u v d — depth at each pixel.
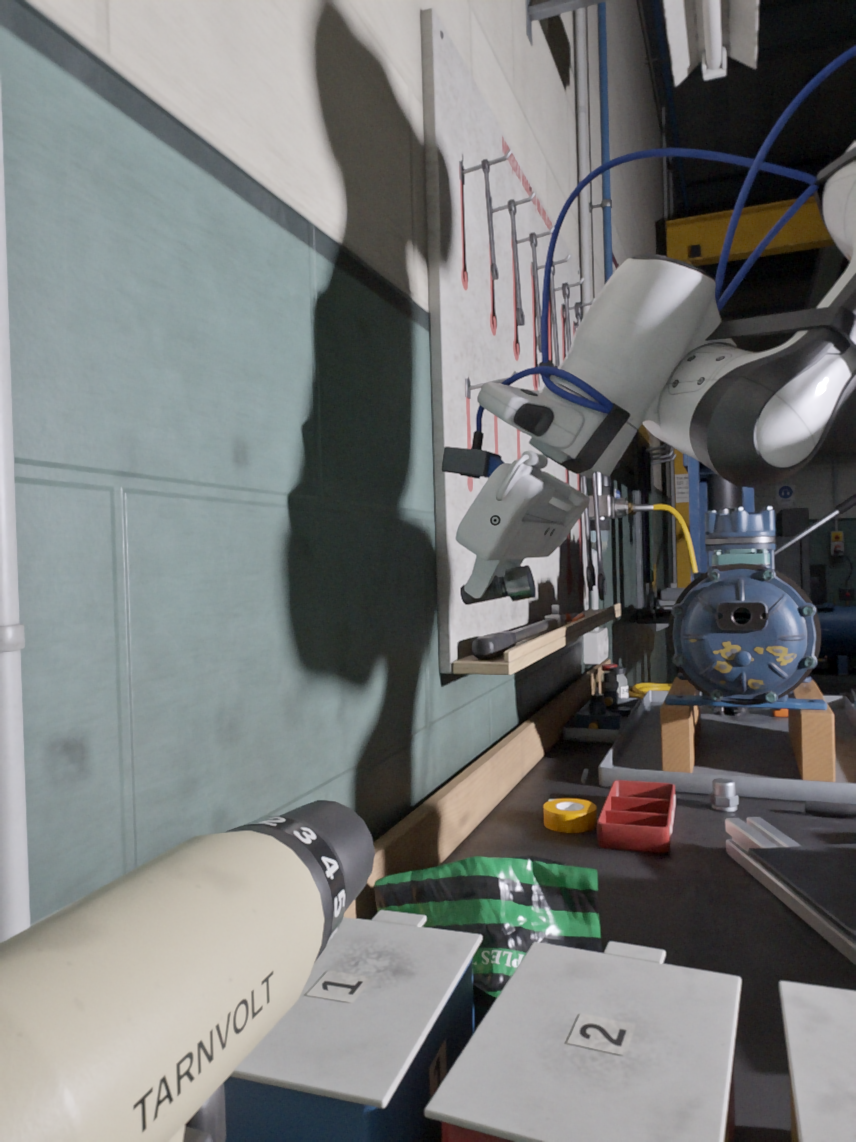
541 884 0.694
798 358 0.601
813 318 0.612
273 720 0.638
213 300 0.577
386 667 0.844
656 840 0.916
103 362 0.475
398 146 0.906
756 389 0.599
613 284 0.657
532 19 1.517
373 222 0.838
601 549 1.774
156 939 0.185
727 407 0.608
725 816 1.040
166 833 0.517
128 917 0.188
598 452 0.664
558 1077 0.397
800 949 0.688
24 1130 0.140
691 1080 0.392
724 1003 0.458
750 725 1.565
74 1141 0.146
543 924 0.676
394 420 0.878
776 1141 0.466
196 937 0.193
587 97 2.135
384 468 0.850
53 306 0.441
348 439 0.773
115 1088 0.156
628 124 2.997
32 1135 0.141
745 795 1.113
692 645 1.147
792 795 1.092
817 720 1.165
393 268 0.885
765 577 1.130
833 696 1.704
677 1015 0.447
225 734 0.579
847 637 7.586
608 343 0.648
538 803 1.118
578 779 1.232
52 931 0.178
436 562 0.987
